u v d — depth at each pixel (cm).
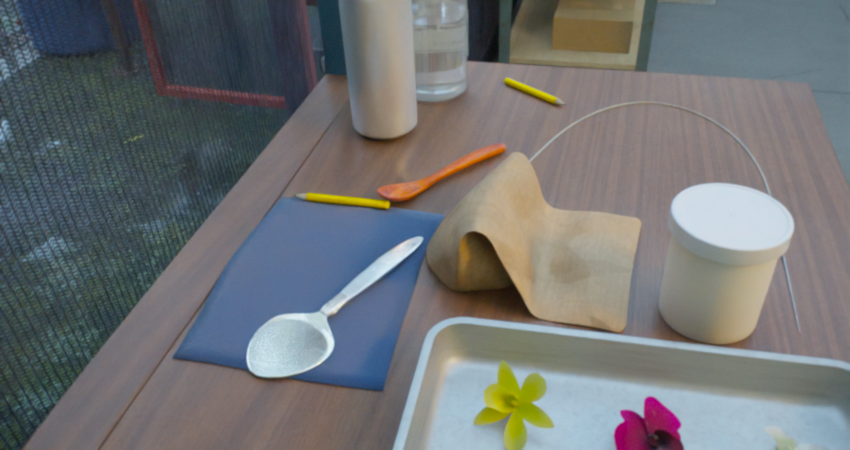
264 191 66.0
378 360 48.8
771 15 291.4
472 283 53.2
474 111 77.1
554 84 81.4
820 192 63.0
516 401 43.7
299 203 64.1
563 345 46.6
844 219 59.9
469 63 86.7
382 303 53.3
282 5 91.1
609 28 224.2
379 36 65.3
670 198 63.0
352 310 52.8
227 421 45.4
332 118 76.8
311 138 73.6
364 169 68.5
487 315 52.1
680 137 71.2
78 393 47.7
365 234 60.1
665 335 50.1
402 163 69.2
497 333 47.2
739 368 44.8
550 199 63.5
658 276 54.9
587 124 73.9
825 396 44.3
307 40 102.5
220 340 50.9
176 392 47.5
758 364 44.4
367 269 55.4
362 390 47.0
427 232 60.0
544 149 70.3
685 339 49.7
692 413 44.5
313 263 57.3
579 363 46.9
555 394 46.0
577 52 229.9
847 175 198.2
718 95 77.9
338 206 63.5
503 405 43.6
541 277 54.7
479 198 53.4
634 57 225.4
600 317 50.8
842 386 43.6
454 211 55.2
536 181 59.8
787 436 40.7
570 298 52.5
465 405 45.5
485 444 43.2
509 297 53.6
